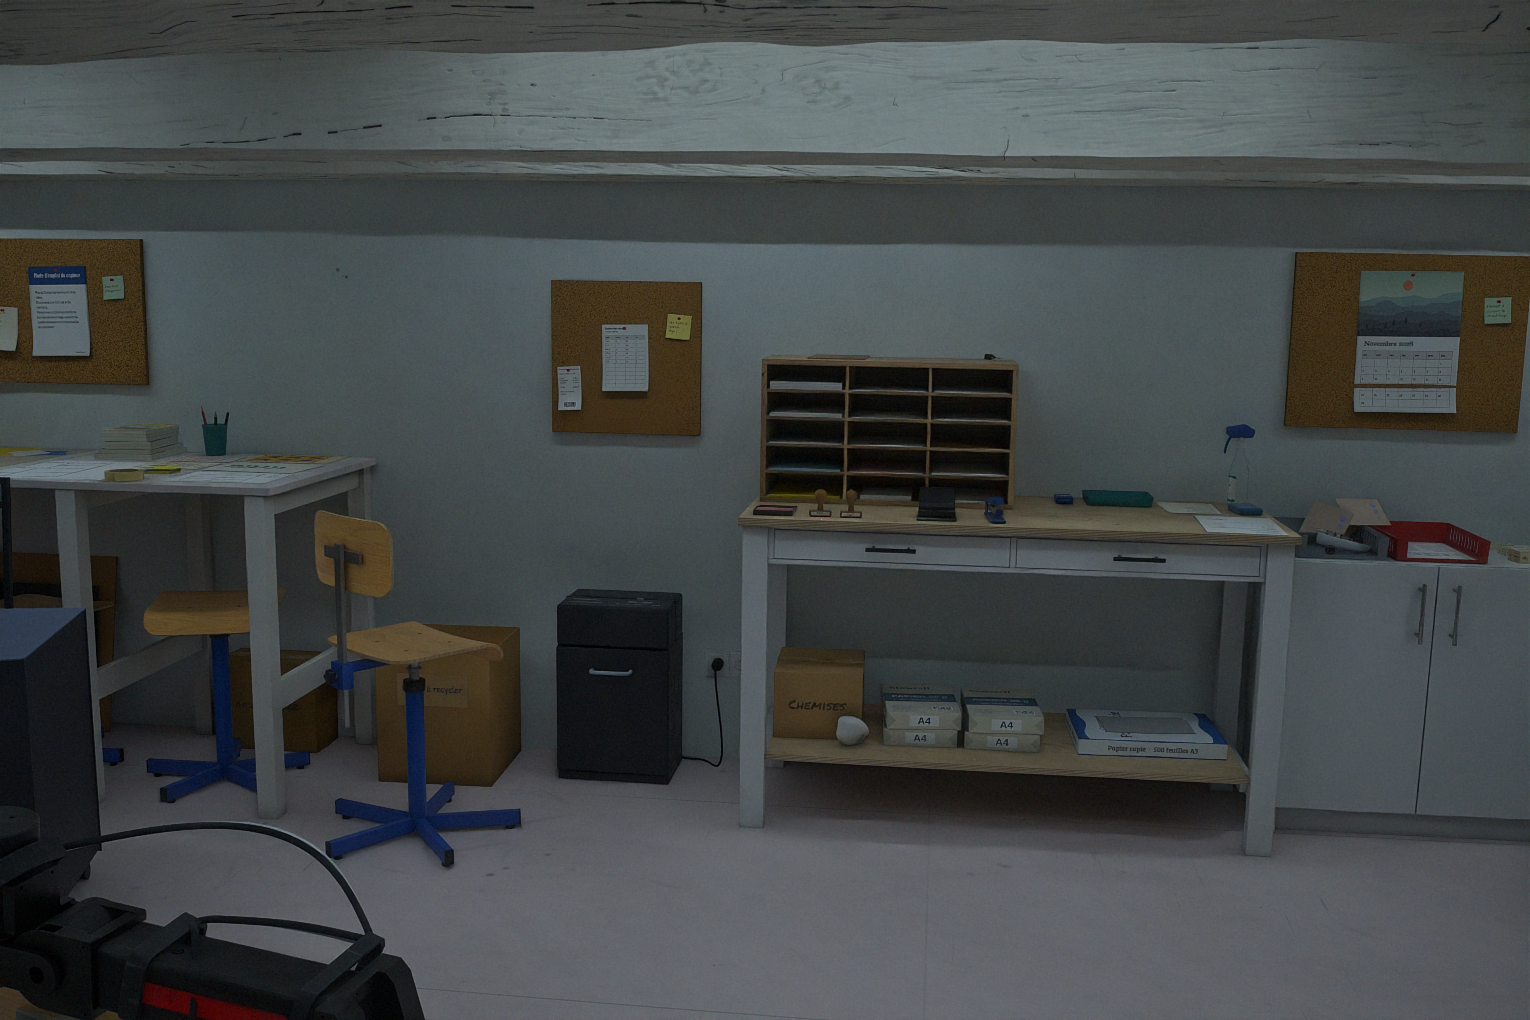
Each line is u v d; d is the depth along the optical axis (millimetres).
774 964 3216
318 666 4319
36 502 4818
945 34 2149
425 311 4550
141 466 4287
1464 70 2930
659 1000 3042
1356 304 4182
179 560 4786
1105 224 4256
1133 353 4304
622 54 3134
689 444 4512
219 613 4148
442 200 4488
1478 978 3178
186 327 4656
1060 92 3034
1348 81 2961
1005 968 3212
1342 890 3659
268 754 4007
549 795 4278
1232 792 4390
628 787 4360
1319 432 4273
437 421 4601
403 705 4323
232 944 986
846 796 4312
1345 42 2950
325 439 4657
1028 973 3189
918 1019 2978
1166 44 2993
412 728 3887
